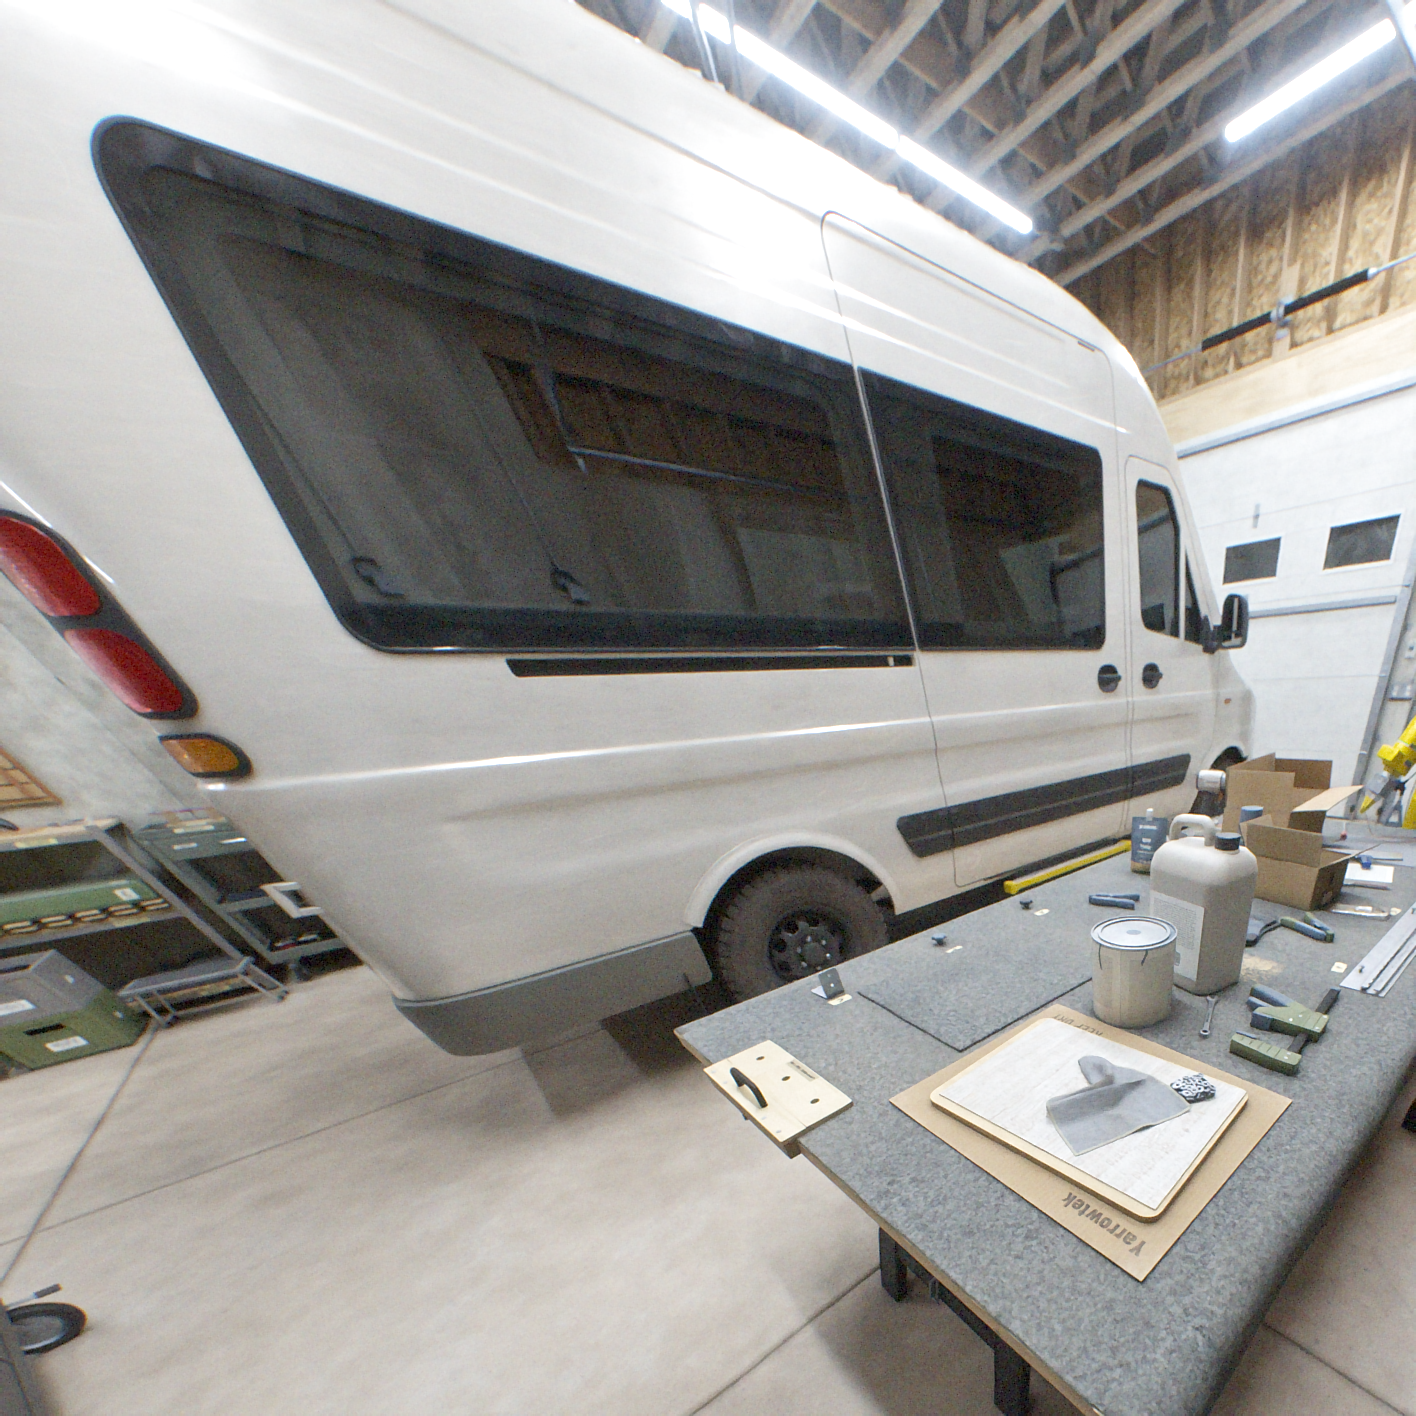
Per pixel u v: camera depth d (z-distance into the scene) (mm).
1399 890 1511
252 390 1063
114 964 3076
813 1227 1633
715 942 2098
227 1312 1483
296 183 1031
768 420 2597
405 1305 1477
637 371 2413
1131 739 3289
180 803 3038
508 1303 1469
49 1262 1648
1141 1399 478
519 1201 1769
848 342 1709
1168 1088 794
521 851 1550
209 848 2907
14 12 845
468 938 1537
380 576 1230
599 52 1239
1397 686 4830
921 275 1803
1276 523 4805
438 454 2181
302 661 1194
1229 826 1716
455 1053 1705
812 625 1879
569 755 1543
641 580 2746
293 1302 1499
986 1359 1294
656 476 2600
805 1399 1238
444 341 2053
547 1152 1957
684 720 1707
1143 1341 521
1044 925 1410
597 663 1544
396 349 2020
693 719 1722
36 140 879
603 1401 1253
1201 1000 1055
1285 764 1875
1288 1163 699
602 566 2629
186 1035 2808
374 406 2015
